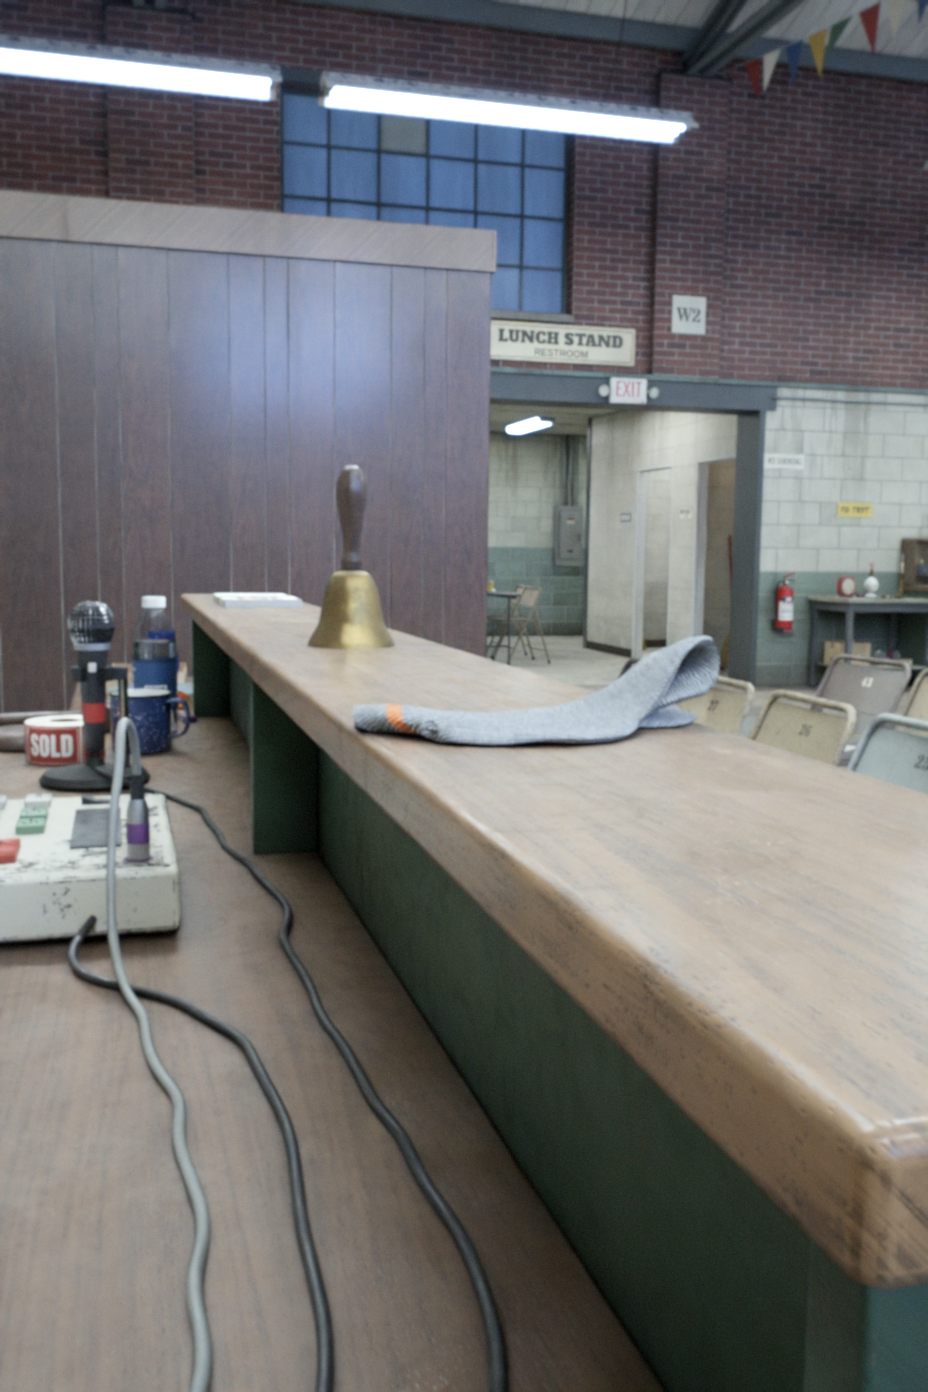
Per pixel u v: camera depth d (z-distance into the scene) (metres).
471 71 9.621
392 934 0.823
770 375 10.606
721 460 11.494
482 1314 0.443
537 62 9.750
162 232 5.106
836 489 10.794
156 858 0.895
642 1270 0.429
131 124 8.918
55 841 0.943
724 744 0.506
